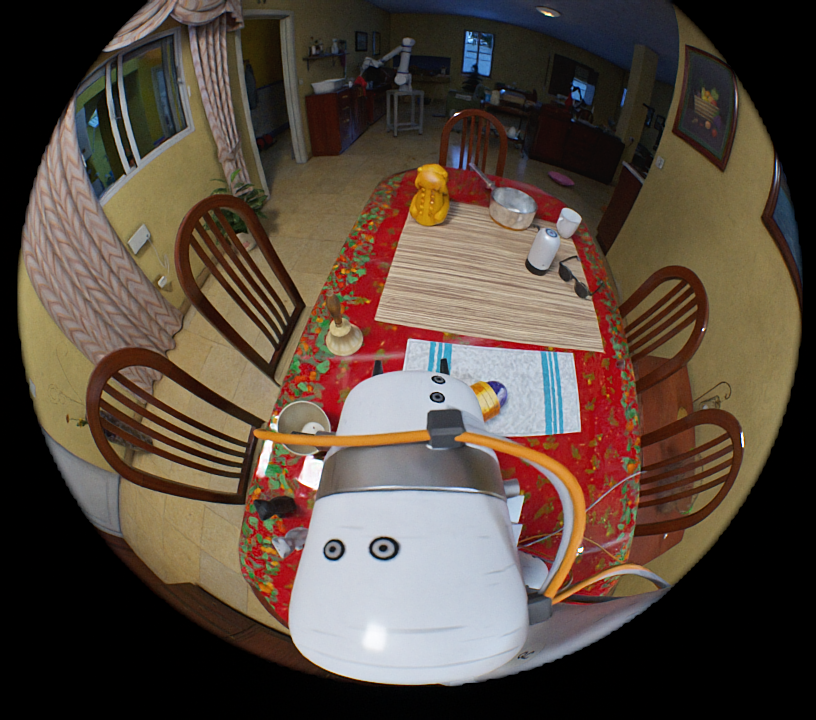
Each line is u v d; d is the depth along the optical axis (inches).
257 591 6.93
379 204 35.20
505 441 2.72
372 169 105.60
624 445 15.46
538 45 142.81
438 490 2.49
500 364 21.33
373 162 110.49
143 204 35.30
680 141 28.39
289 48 64.64
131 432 26.26
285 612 5.91
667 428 14.25
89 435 14.42
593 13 42.46
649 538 11.03
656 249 44.98
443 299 25.59
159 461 30.45
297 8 51.09
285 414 16.04
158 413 38.14
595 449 15.89
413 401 4.42
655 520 12.83
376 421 4.08
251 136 69.06
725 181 16.81
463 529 1.97
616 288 63.85
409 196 36.92
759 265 10.45
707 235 25.59
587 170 118.97
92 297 22.51
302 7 53.06
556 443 16.81
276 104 137.65
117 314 29.50
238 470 35.53
